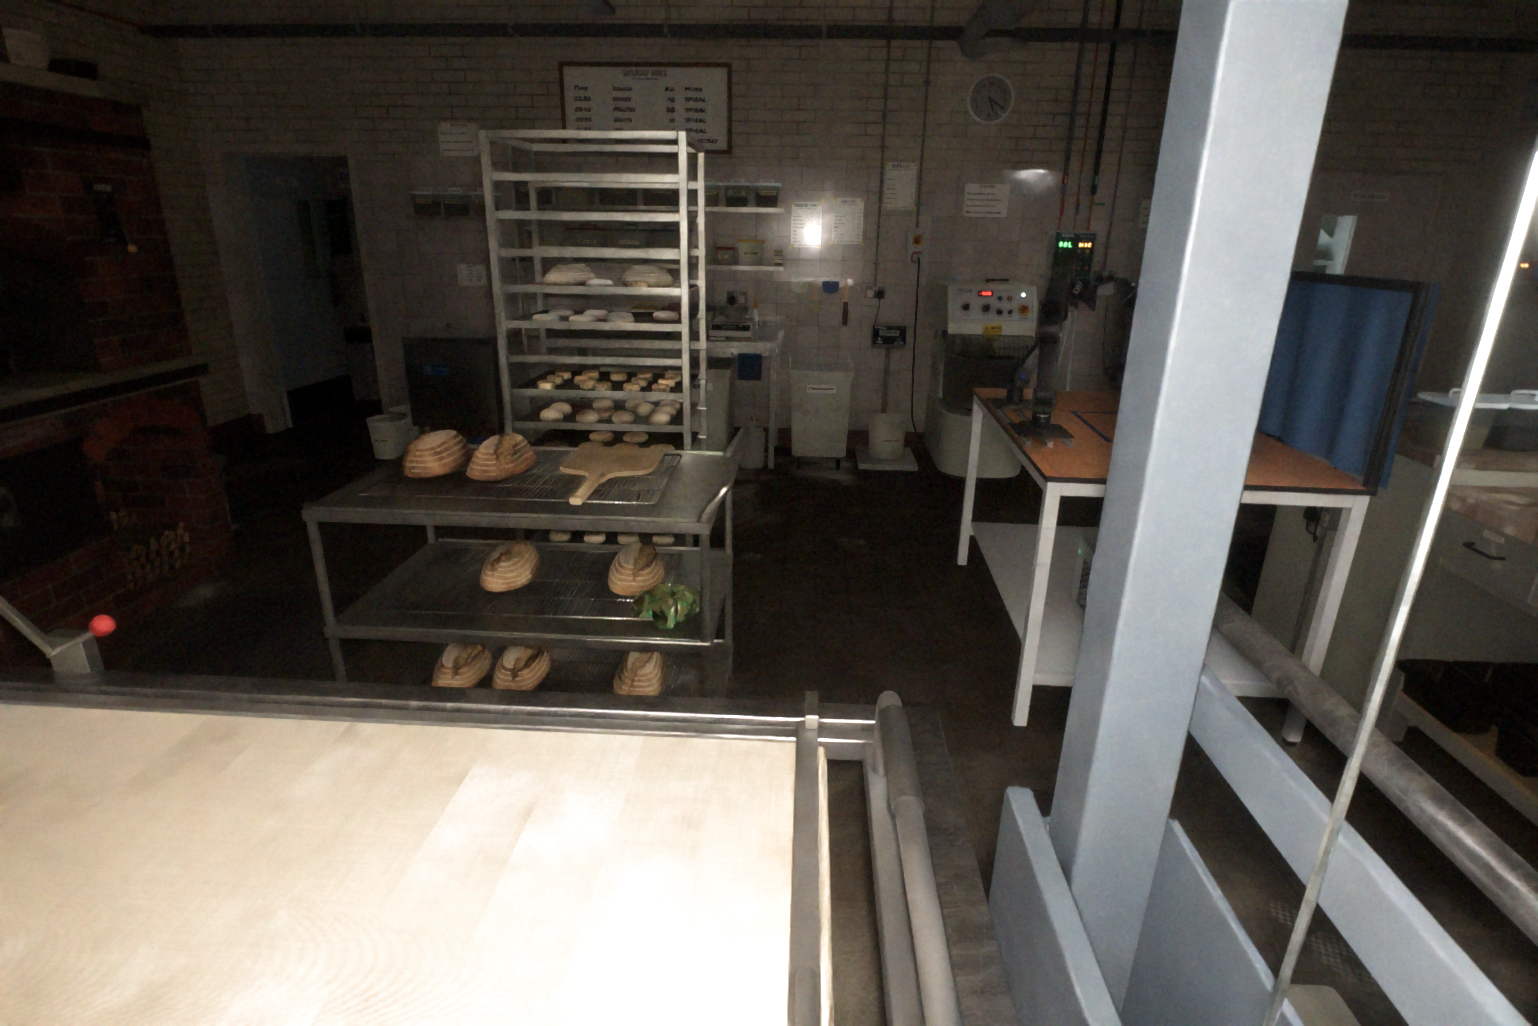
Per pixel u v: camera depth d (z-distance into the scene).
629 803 0.972
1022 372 3.162
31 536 2.785
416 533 4.275
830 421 5.352
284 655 3.022
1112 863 0.655
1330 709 0.585
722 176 5.486
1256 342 0.512
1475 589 2.470
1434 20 4.967
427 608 2.156
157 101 5.208
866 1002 1.711
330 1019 0.697
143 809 0.942
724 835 0.923
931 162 5.392
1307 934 1.892
